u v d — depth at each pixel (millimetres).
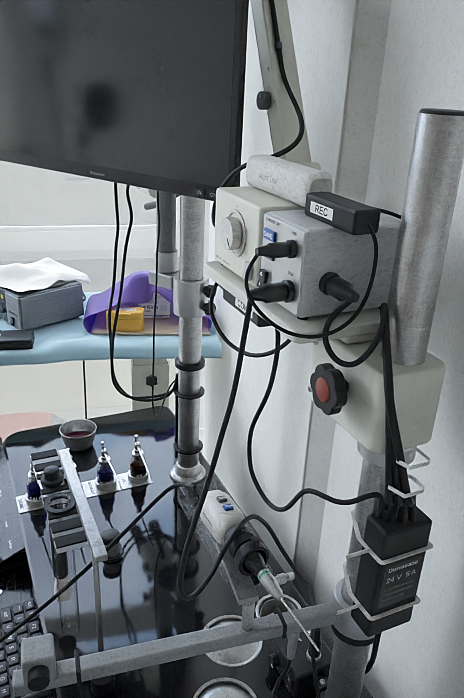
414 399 610
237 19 800
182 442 1296
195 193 926
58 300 1710
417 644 836
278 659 903
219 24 817
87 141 1024
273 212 657
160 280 1182
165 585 1061
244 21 801
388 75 822
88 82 981
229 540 731
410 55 767
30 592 1108
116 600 1027
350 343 647
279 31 859
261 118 1281
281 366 1248
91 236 1974
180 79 879
